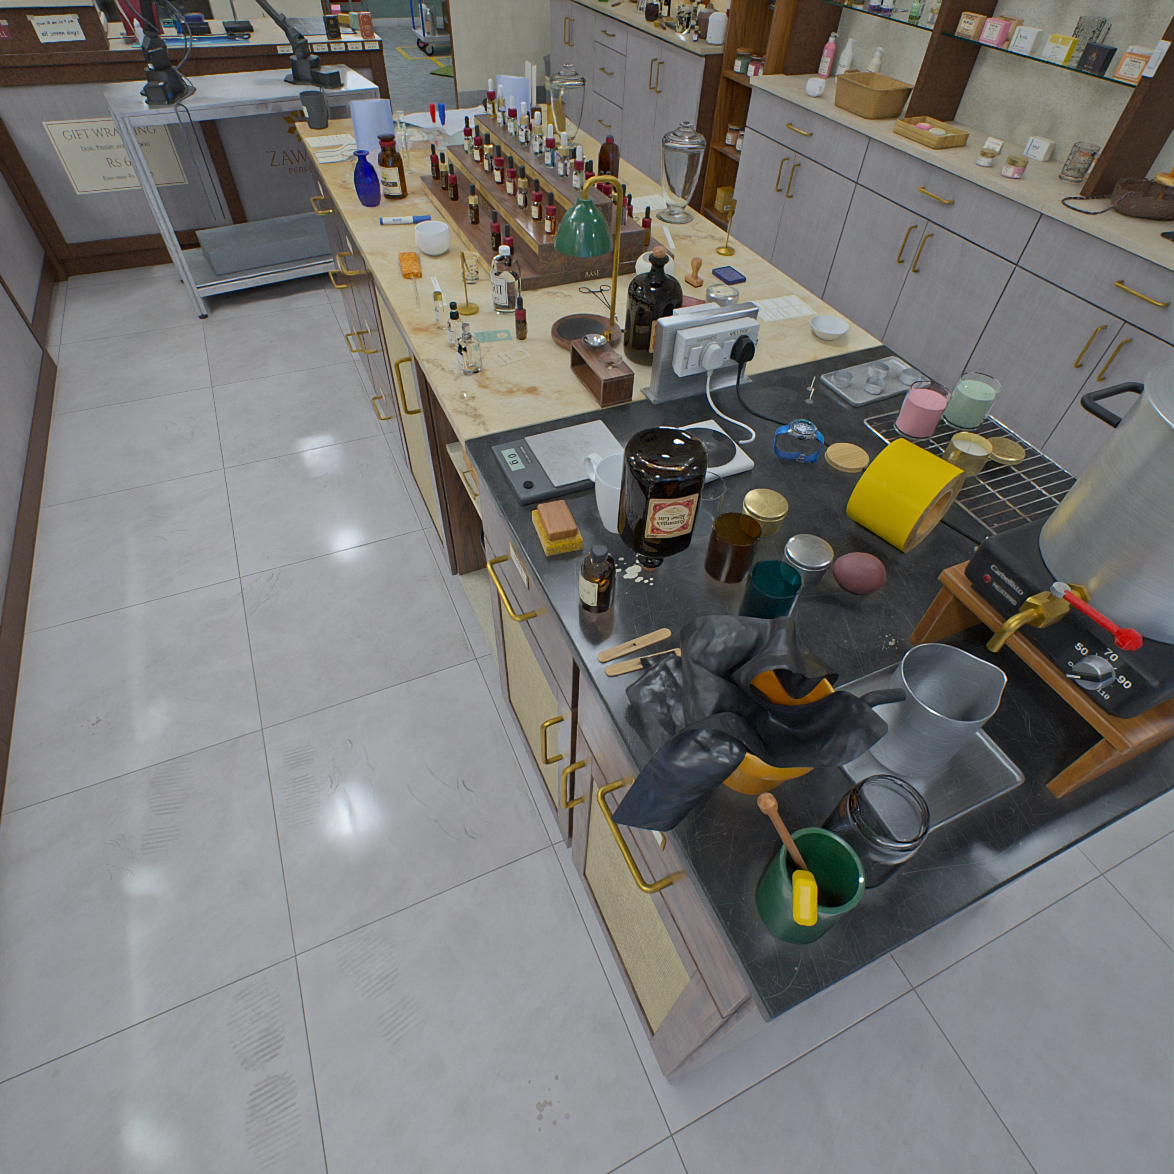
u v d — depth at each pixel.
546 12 5.481
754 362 1.389
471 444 1.169
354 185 1.977
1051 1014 1.428
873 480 0.971
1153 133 2.234
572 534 0.987
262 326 3.227
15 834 1.597
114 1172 1.208
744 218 3.720
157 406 2.763
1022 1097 1.331
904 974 1.469
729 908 0.676
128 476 2.467
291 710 1.846
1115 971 1.488
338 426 2.718
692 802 0.677
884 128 2.810
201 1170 1.214
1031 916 1.559
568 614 0.923
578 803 1.192
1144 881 1.622
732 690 0.688
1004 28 2.463
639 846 0.925
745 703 0.699
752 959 0.646
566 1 4.739
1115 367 2.236
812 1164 1.251
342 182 1.990
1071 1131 1.298
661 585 0.965
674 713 0.789
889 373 1.372
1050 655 0.722
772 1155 1.258
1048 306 2.376
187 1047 1.334
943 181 2.599
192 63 3.108
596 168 2.158
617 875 1.138
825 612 0.943
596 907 1.387
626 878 1.082
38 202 3.223
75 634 1.988
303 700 1.869
